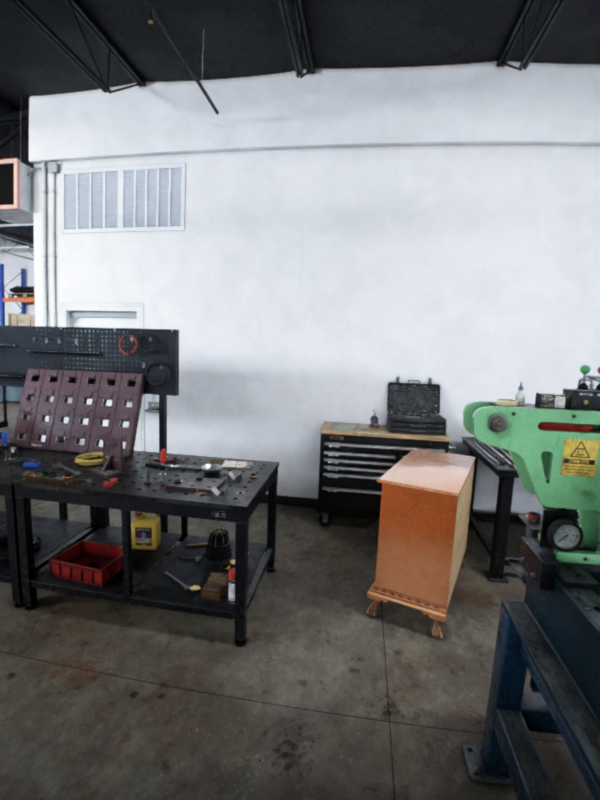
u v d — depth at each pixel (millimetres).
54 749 1643
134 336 3206
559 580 1337
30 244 11515
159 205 4363
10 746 1636
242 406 4465
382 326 4155
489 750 1592
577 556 1409
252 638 2402
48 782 1504
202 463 3001
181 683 2044
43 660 2133
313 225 4151
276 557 3366
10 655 2148
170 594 2462
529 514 1653
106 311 4650
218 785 1544
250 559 2924
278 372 4366
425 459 3071
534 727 1549
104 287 4561
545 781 1265
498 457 3156
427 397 4116
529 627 1435
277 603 2751
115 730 1756
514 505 4144
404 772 1619
